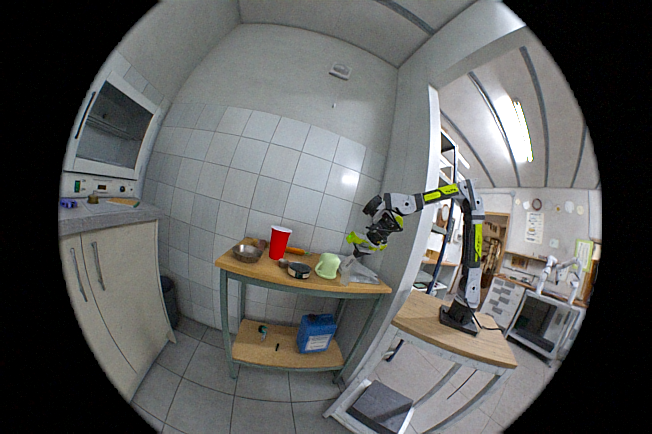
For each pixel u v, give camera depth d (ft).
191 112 1.796
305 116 2.556
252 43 1.850
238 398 0.970
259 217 2.512
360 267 2.516
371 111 2.928
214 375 1.176
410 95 2.416
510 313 2.711
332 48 2.460
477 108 2.726
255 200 2.466
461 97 2.791
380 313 2.050
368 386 1.566
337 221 2.919
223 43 1.558
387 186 2.877
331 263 1.770
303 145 2.608
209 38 1.109
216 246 2.306
